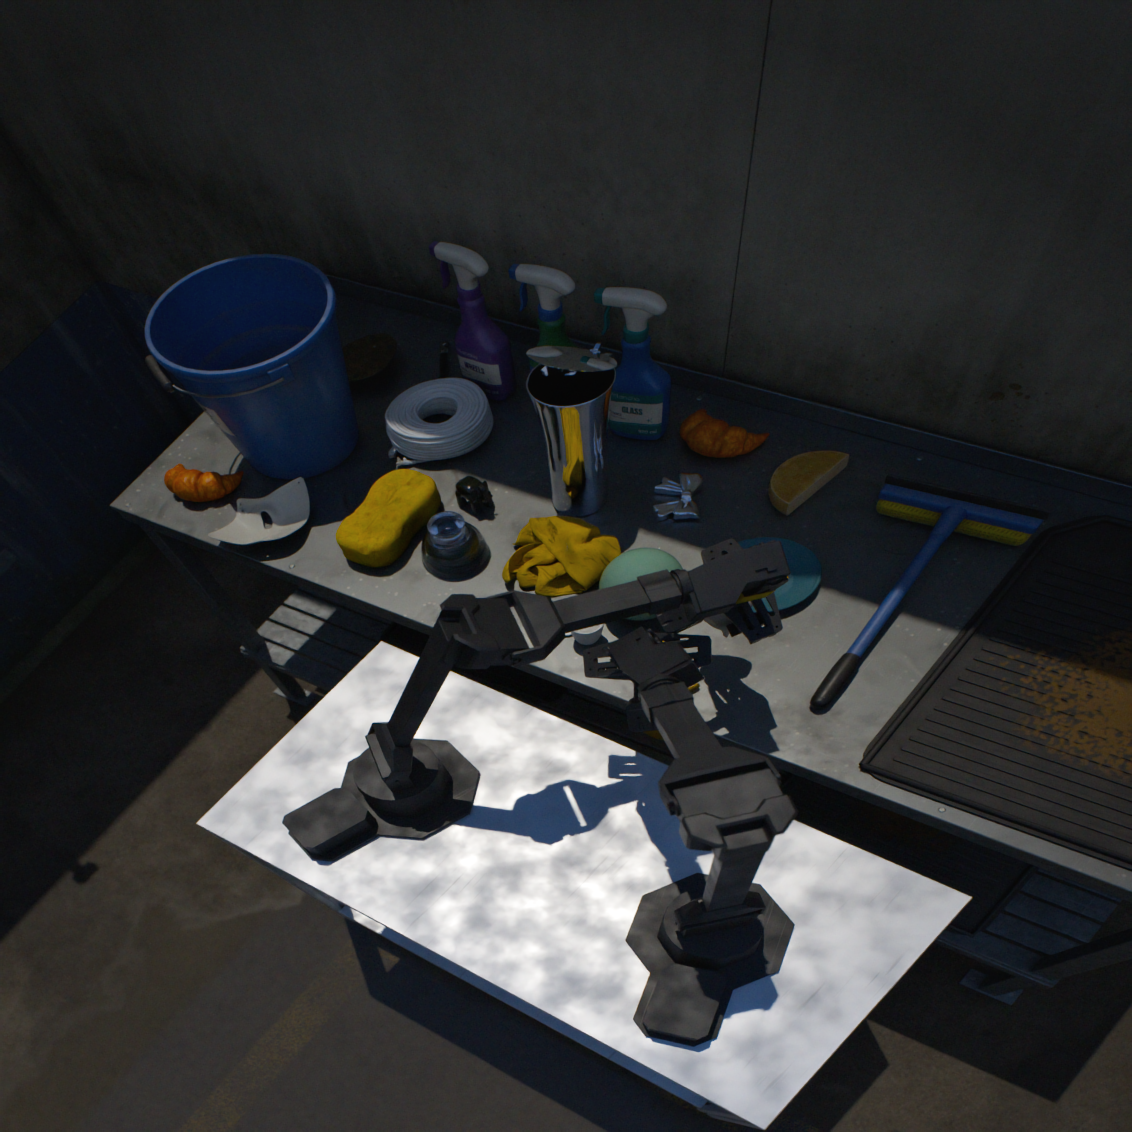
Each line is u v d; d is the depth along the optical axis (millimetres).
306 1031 2041
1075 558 1235
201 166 1496
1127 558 1223
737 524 1343
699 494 1368
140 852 2244
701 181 1121
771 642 1280
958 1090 1786
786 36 936
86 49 1383
